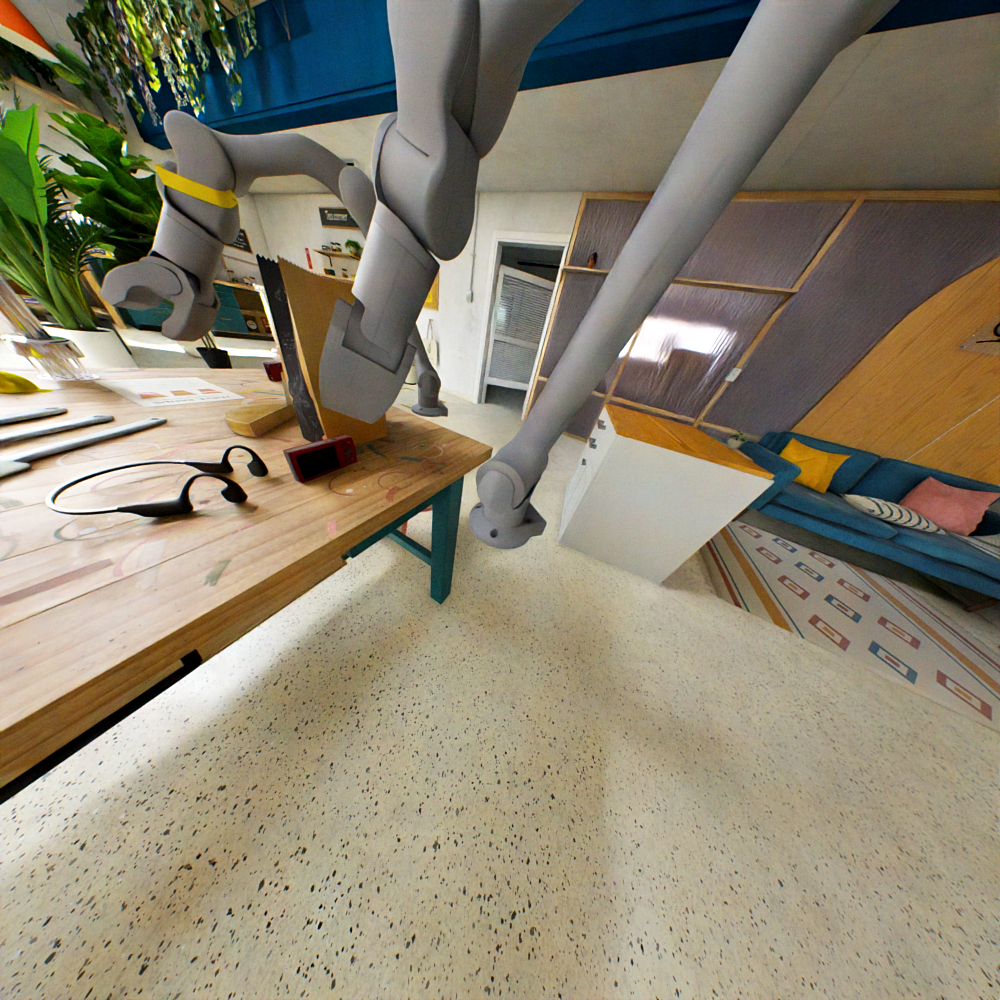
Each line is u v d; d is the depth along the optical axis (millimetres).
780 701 884
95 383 458
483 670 779
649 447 938
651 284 151
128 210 2085
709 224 135
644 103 1368
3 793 147
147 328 3557
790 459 1962
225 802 493
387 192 192
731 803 637
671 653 956
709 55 1108
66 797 464
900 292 2580
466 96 155
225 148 350
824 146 1369
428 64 141
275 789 517
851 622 1308
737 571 1488
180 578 202
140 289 383
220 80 2242
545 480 2027
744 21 984
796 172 1555
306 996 370
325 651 738
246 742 562
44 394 393
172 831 456
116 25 2257
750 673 952
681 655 958
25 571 184
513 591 1051
